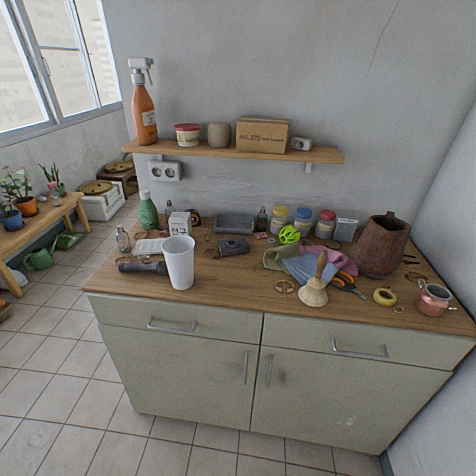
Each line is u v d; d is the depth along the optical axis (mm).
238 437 1172
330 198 987
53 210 2047
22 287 1908
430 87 759
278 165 944
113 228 2570
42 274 2022
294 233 898
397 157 874
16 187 1839
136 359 924
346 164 910
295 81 793
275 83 803
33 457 1119
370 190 949
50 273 2032
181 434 1179
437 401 808
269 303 721
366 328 674
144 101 797
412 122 813
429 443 833
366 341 702
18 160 2005
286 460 1111
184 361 887
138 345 871
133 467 1088
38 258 2004
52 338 1568
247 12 720
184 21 749
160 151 834
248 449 1138
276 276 810
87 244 2348
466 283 730
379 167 900
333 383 837
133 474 1071
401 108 796
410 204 958
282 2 699
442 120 800
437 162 867
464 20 678
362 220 1020
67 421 1220
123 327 825
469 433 695
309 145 813
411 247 942
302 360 791
